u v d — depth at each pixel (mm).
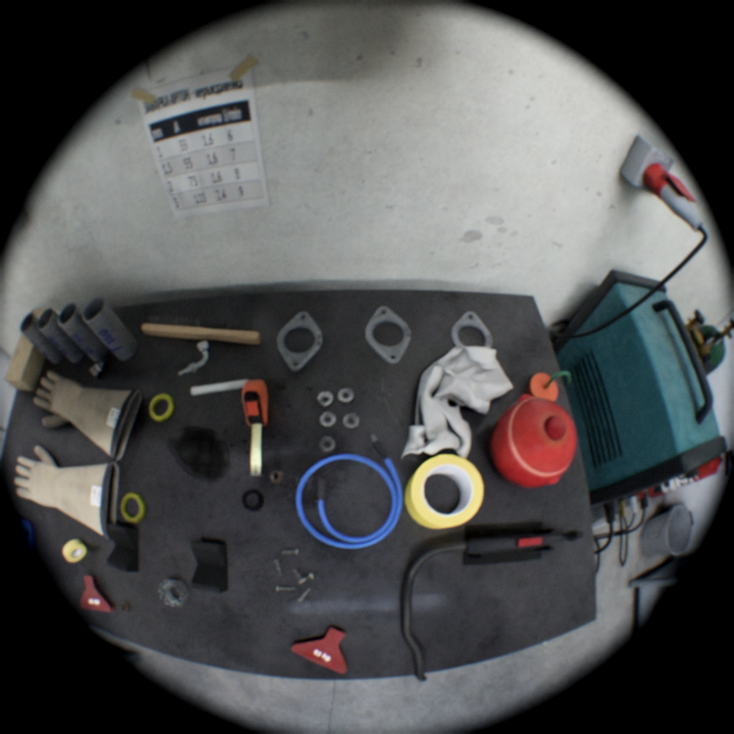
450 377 558
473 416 591
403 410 592
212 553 424
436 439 525
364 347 650
